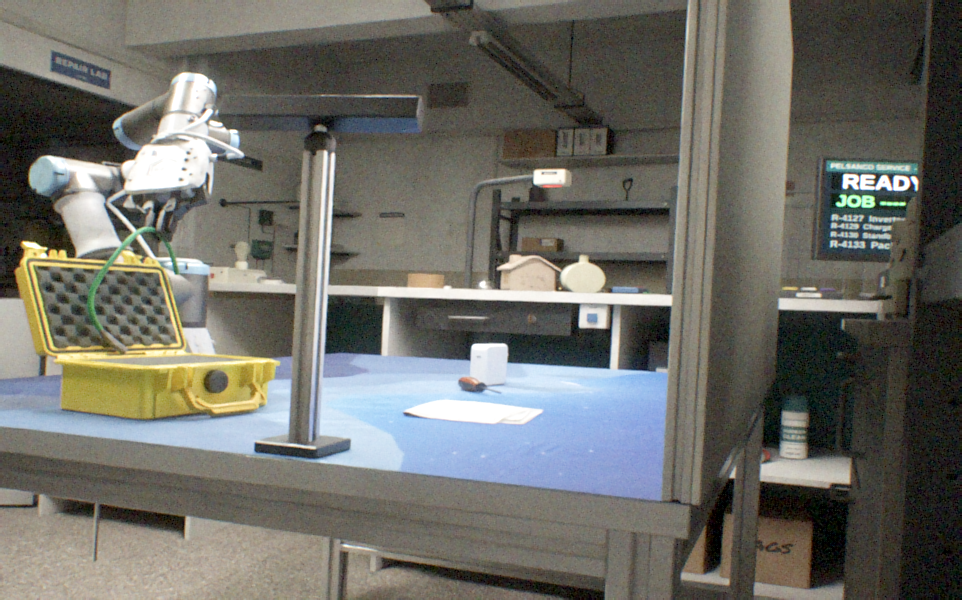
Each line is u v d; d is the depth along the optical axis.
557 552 0.647
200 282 1.425
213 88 1.266
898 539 0.776
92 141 7.405
